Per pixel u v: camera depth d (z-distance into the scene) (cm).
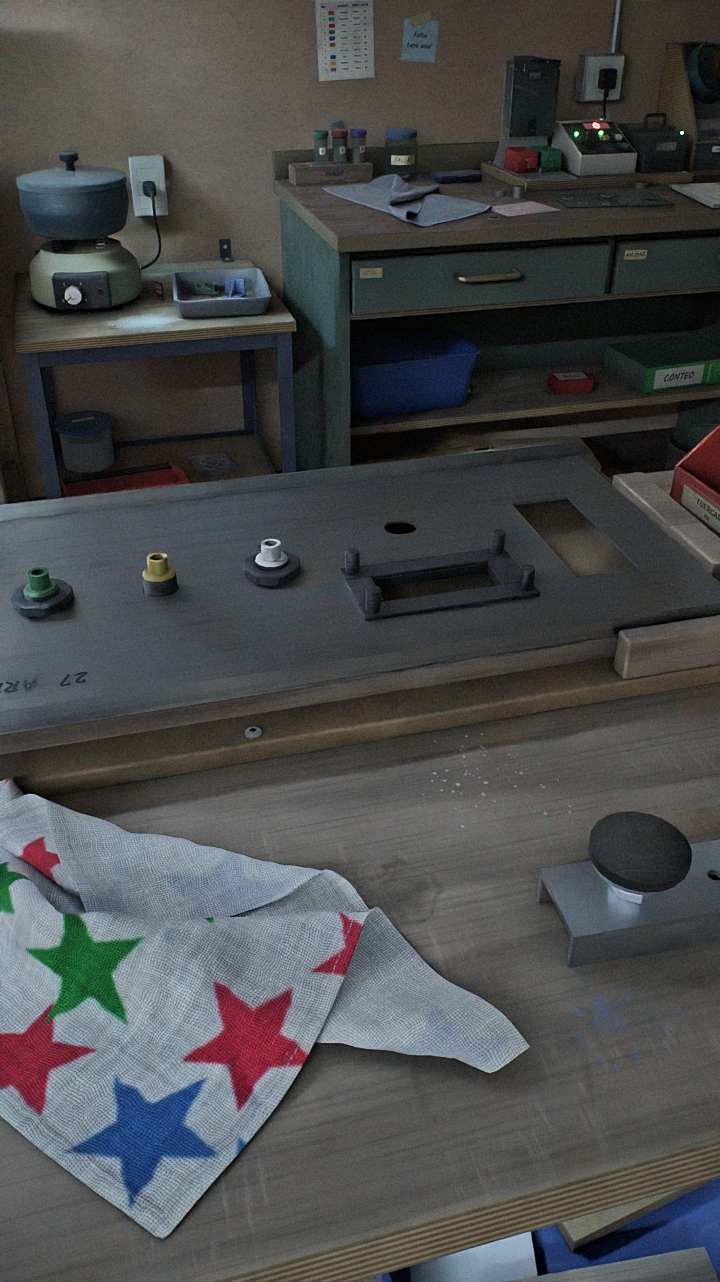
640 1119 39.0
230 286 202.3
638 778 55.0
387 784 54.6
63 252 190.9
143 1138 38.1
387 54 216.6
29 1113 39.0
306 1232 35.5
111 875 47.9
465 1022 40.8
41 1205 36.3
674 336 265.6
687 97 221.1
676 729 58.5
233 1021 41.4
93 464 230.5
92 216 185.0
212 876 48.4
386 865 49.8
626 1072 40.6
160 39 204.5
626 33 226.7
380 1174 37.2
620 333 261.1
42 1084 40.0
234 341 190.9
